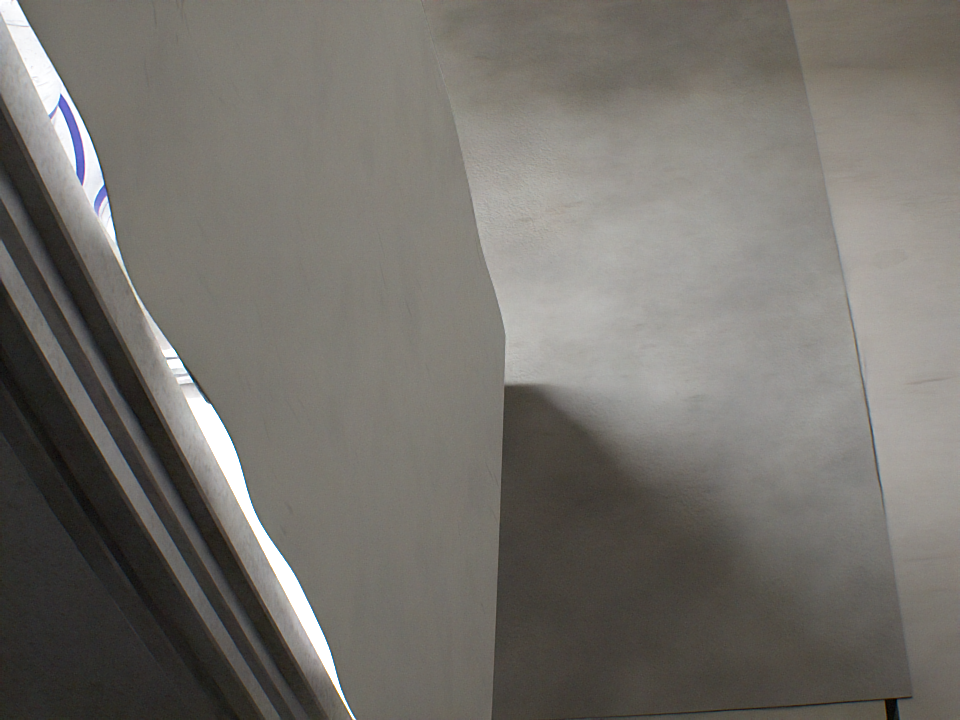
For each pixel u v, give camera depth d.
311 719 0.781
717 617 1.319
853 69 1.844
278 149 0.745
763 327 1.557
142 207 0.574
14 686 0.778
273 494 0.703
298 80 0.797
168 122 0.610
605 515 1.423
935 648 1.253
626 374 1.546
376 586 0.907
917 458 1.401
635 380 1.538
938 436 1.414
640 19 2.001
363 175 0.940
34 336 0.493
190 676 0.673
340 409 0.836
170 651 0.654
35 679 0.769
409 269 1.085
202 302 0.621
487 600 1.281
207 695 0.690
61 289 0.518
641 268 1.654
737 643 1.295
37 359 0.499
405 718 0.938
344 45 0.927
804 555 1.347
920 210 1.641
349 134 0.914
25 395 0.529
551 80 1.936
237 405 0.645
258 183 0.706
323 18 0.871
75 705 0.790
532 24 2.039
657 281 1.635
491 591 1.300
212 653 0.653
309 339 0.787
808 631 1.289
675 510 1.412
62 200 0.502
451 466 1.159
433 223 1.178
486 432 1.365
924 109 1.765
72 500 0.565
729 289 1.606
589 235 1.708
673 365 1.543
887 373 1.483
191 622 0.632
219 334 0.633
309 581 0.738
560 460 1.482
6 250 0.476
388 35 1.064
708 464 1.443
